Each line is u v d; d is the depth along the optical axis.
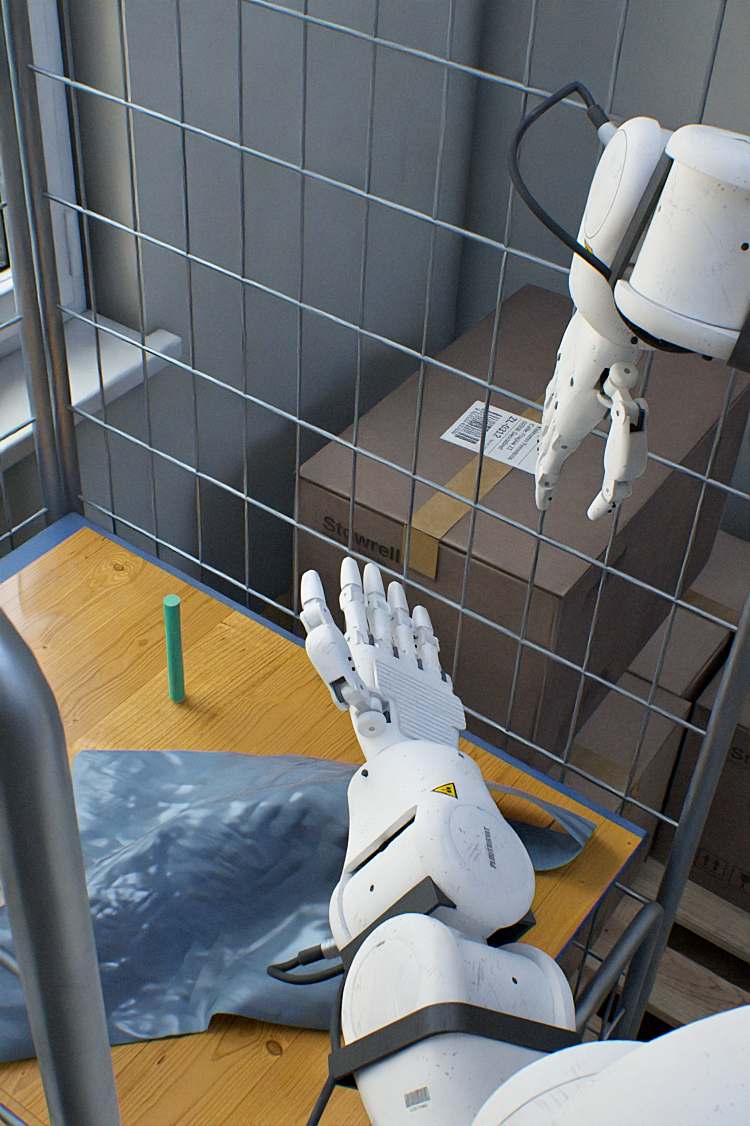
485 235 2.269
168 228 1.654
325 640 0.815
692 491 1.865
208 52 1.584
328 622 0.830
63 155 1.595
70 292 1.666
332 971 0.745
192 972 1.095
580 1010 1.154
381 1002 0.690
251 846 1.094
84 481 1.719
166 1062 1.046
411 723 0.835
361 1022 0.697
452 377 1.863
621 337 0.810
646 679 1.949
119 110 1.529
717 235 0.673
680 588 1.091
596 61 1.997
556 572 1.575
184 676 1.347
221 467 1.970
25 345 1.384
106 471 1.749
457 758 0.795
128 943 1.063
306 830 1.101
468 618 1.652
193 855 1.090
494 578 1.591
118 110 1.530
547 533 1.627
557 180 2.137
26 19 1.204
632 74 1.976
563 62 2.028
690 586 2.102
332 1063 0.694
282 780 1.177
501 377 1.869
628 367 0.838
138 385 1.731
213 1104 1.023
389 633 0.913
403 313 2.236
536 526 1.635
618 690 1.191
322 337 2.055
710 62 0.857
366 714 0.820
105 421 1.436
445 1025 0.652
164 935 1.081
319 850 1.104
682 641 2.010
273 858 1.102
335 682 0.818
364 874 0.765
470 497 1.668
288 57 1.711
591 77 2.015
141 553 1.480
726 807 1.993
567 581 1.565
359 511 1.660
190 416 1.853
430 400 1.820
